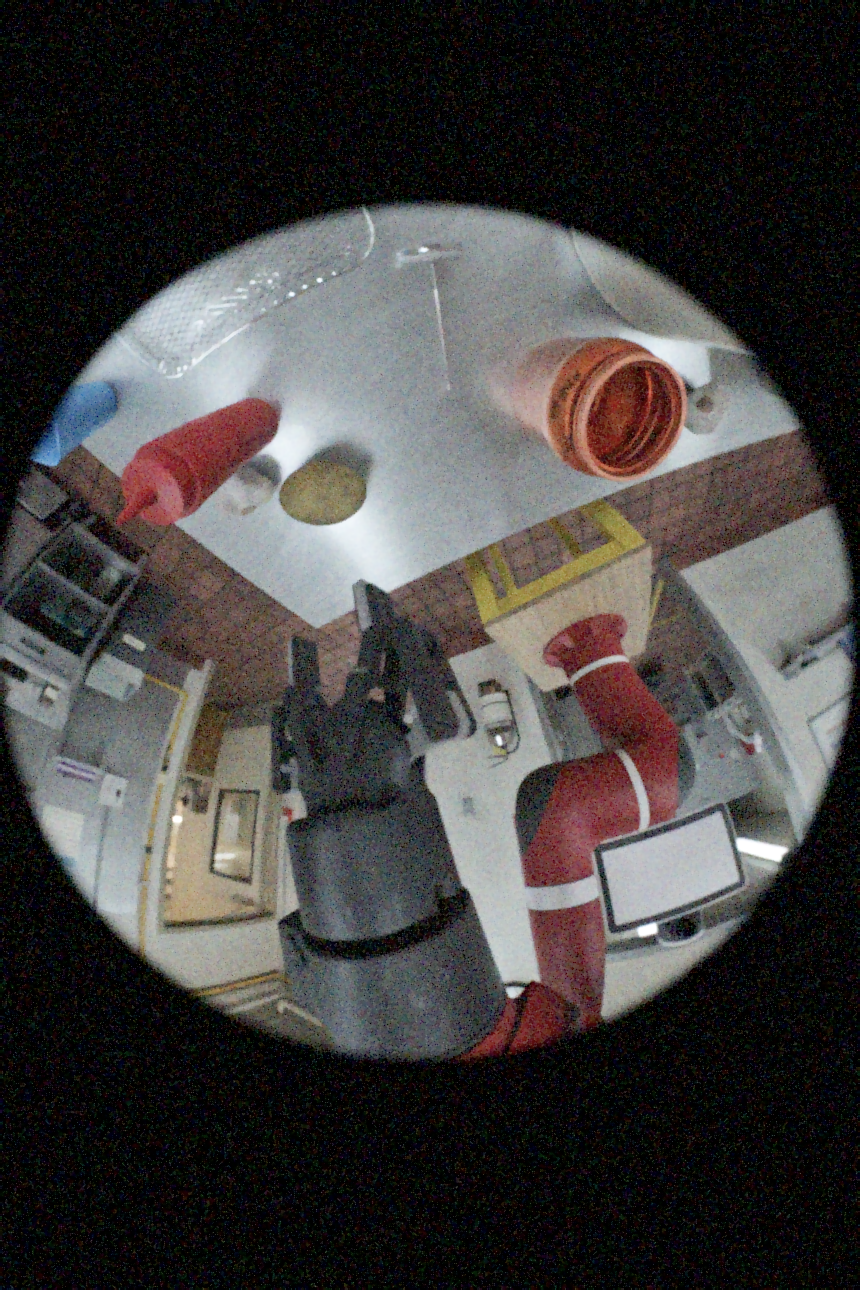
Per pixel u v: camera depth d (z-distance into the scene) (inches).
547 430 7.24
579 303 5.70
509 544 57.00
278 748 6.01
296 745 5.29
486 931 40.59
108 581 38.41
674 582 59.18
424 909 2.89
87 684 41.94
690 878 9.75
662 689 164.02
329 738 5.09
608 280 4.39
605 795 11.85
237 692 103.68
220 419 5.76
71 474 27.28
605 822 11.38
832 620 29.07
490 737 57.74
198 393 7.07
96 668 45.00
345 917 2.65
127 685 51.61
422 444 10.41
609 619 19.41
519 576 65.08
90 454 26.49
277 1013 32.97
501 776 58.15
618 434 8.18
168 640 69.89
